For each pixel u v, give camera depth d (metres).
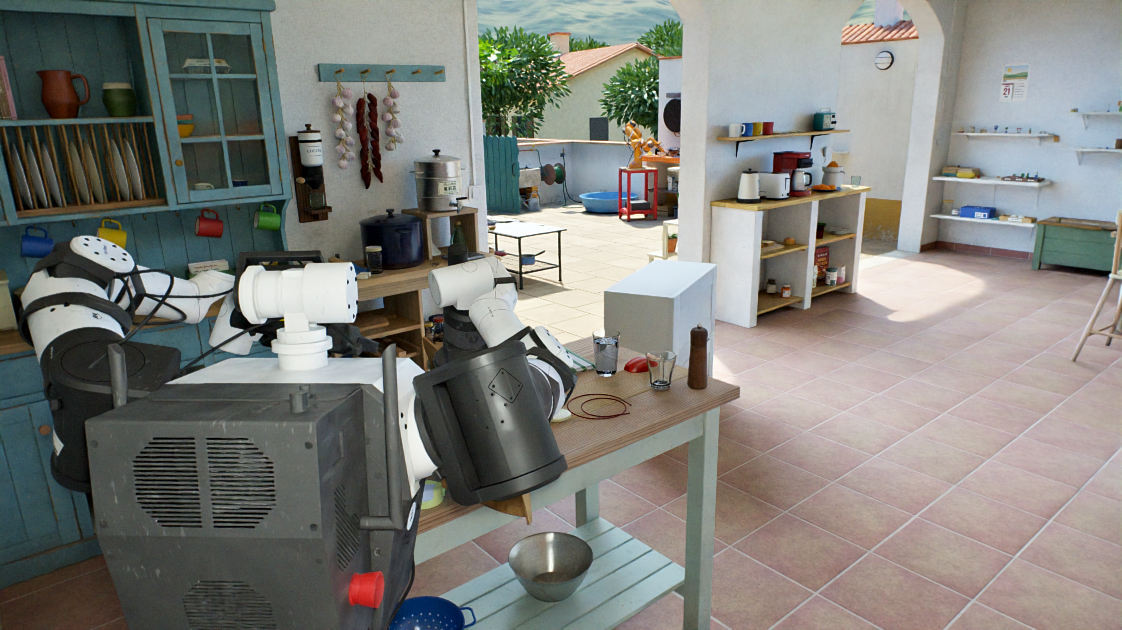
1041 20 6.795
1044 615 2.317
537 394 0.755
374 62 3.495
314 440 0.585
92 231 2.880
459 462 0.738
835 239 5.829
